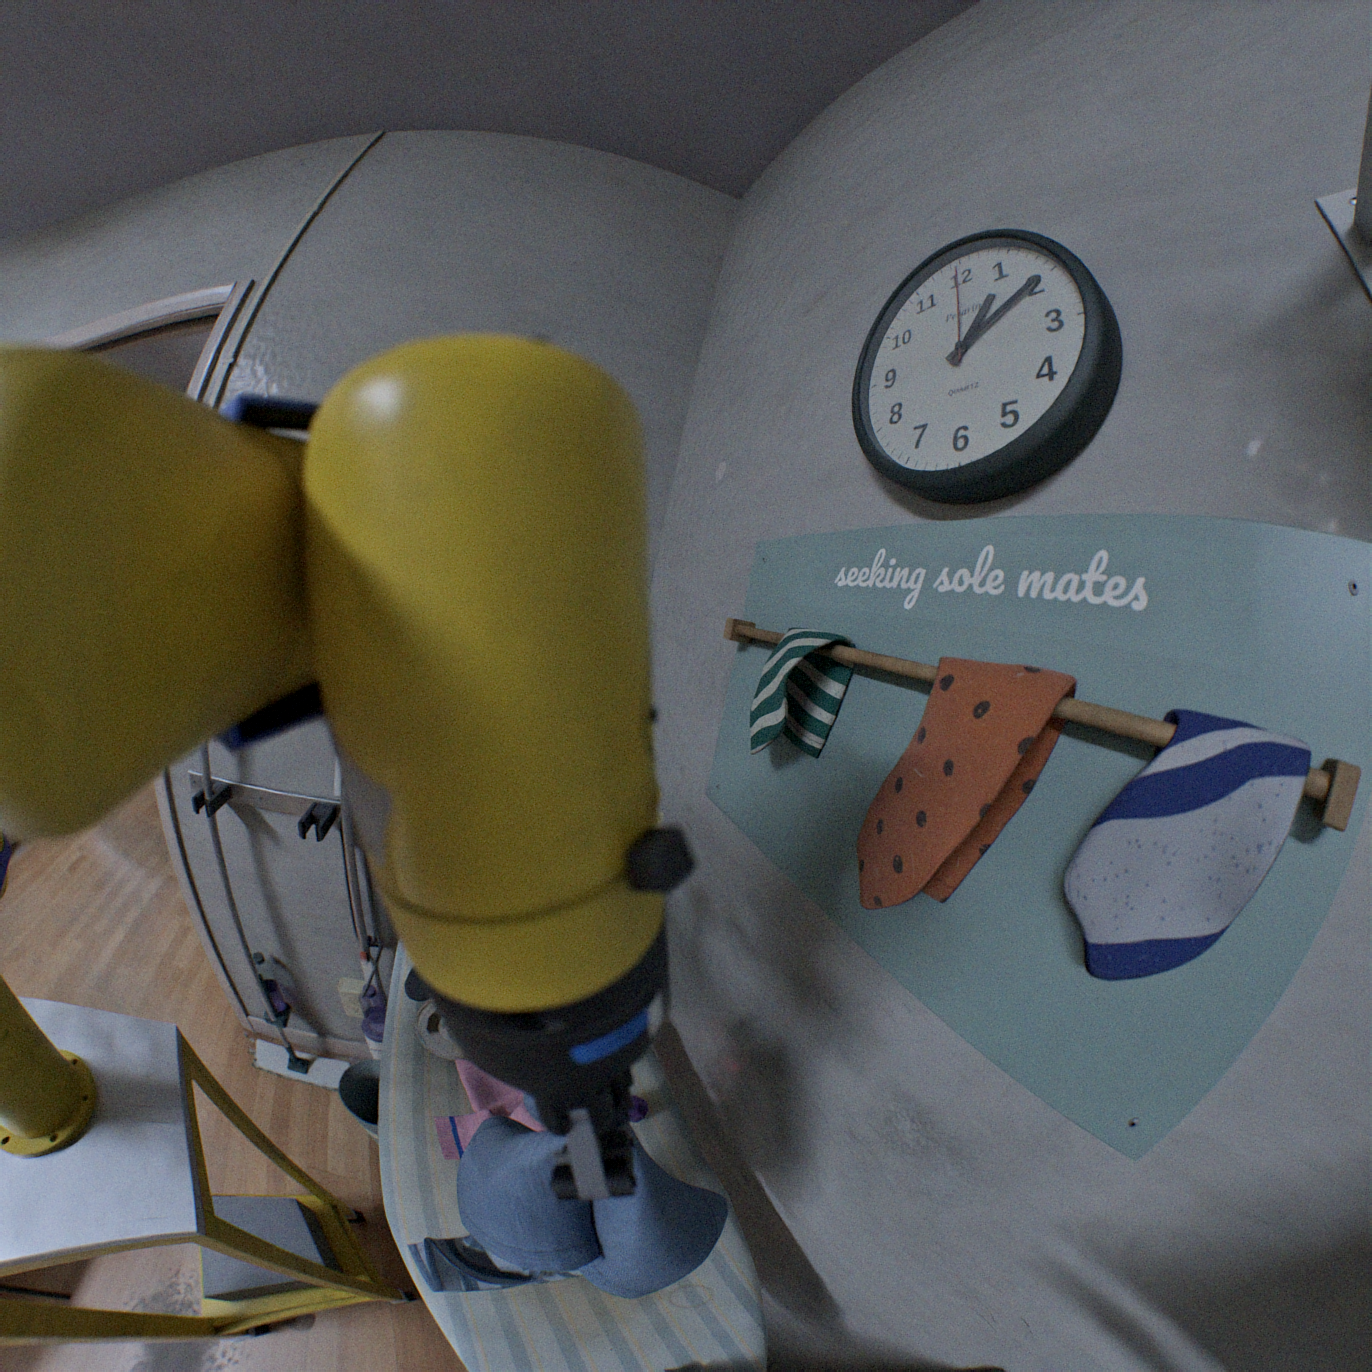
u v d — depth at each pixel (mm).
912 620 314
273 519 58
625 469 75
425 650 58
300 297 517
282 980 707
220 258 339
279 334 523
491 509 58
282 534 61
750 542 583
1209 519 121
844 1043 295
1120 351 154
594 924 79
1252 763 77
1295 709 73
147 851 939
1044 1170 92
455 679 60
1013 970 188
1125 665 169
